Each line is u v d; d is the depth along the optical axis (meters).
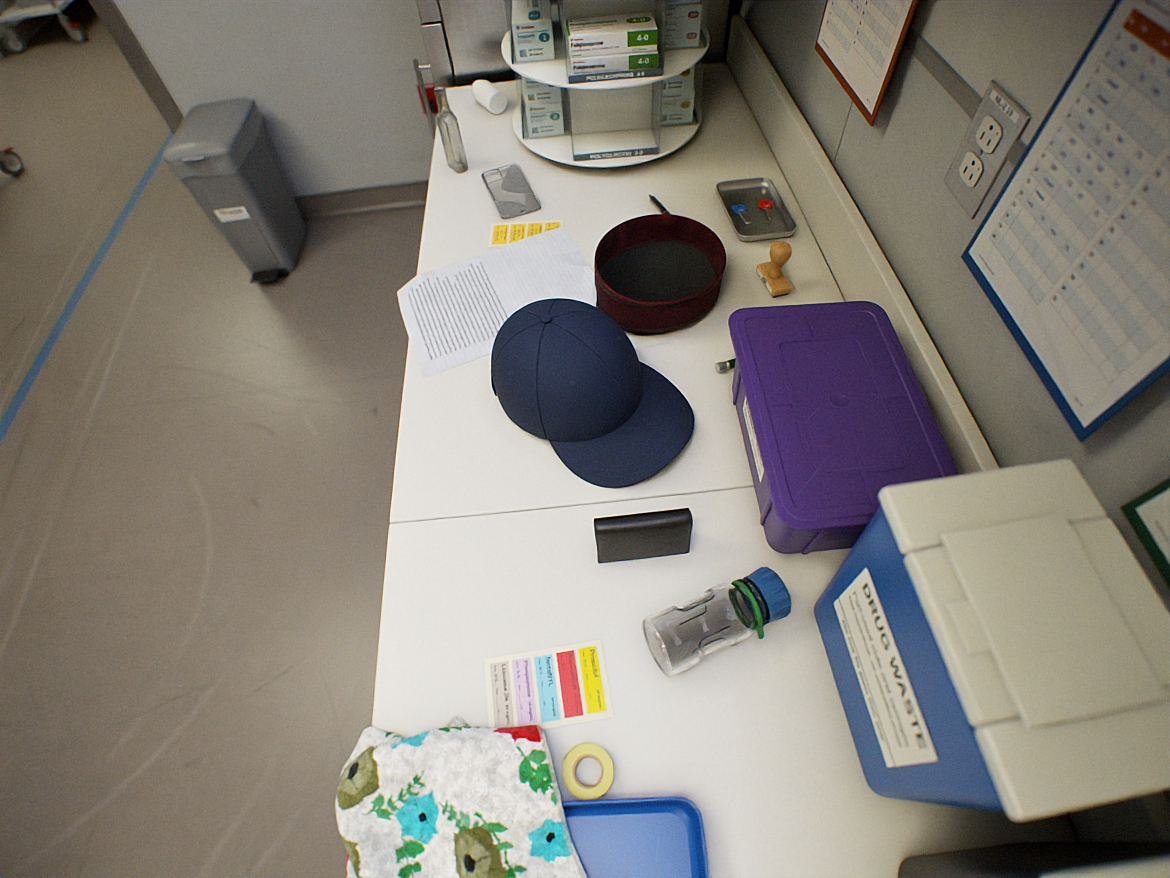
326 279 2.289
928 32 0.626
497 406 0.776
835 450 0.578
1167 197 0.369
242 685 1.447
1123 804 0.432
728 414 0.751
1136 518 0.415
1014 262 0.515
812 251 0.915
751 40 1.125
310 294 2.246
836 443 0.583
